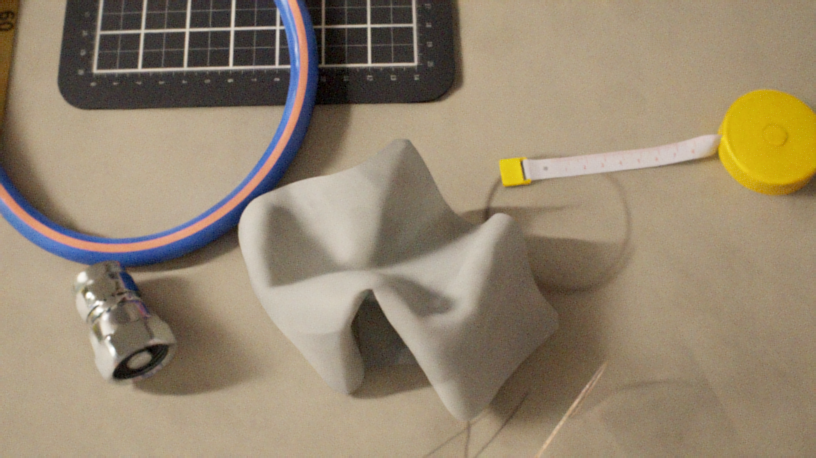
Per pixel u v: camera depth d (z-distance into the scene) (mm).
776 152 679
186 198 683
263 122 702
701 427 632
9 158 692
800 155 678
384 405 636
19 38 725
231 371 643
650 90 712
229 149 695
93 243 655
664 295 661
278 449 626
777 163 676
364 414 634
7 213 663
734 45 725
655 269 667
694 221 679
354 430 631
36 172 689
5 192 665
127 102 703
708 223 678
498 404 637
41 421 631
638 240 674
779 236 675
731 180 689
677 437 630
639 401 637
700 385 641
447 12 728
